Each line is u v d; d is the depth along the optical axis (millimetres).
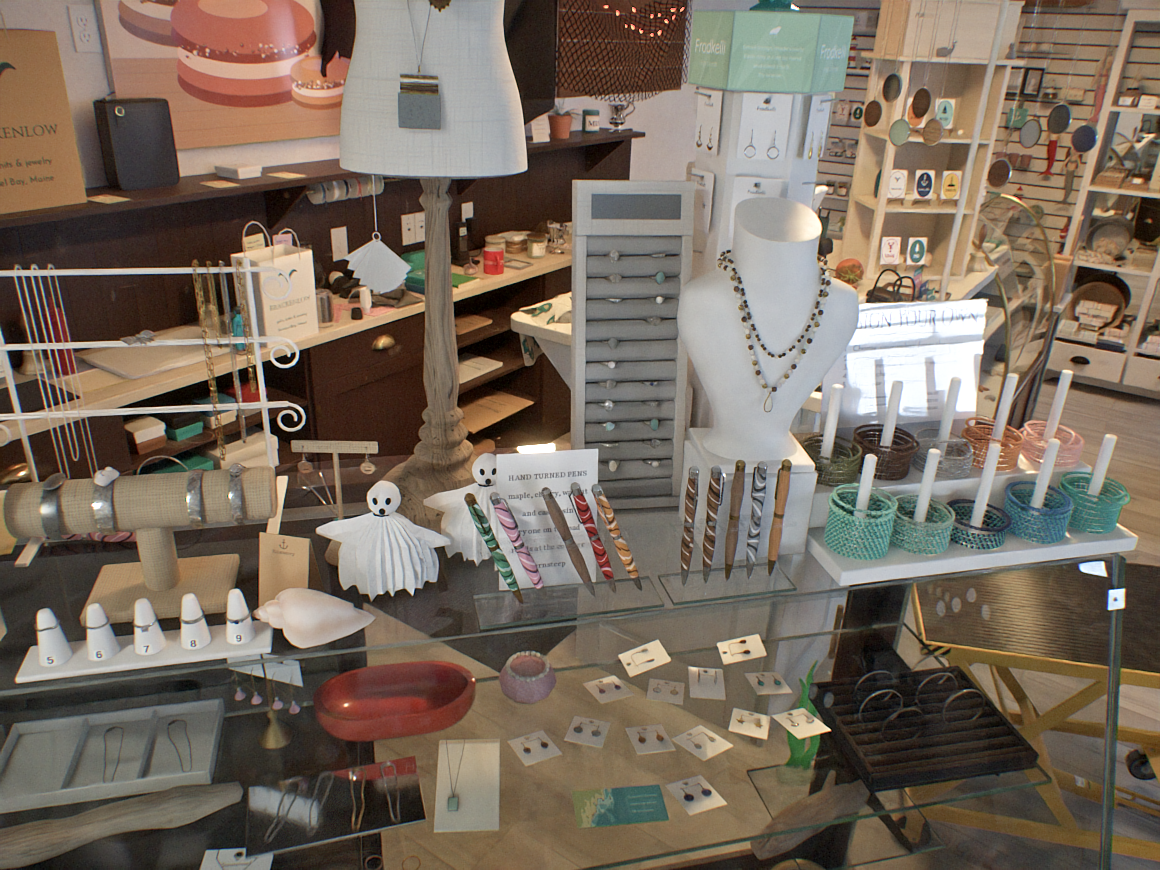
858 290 2806
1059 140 5090
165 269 890
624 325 984
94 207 2238
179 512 815
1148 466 4228
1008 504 1002
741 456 940
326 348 2839
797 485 941
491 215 3892
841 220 3310
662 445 1032
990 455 955
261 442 2778
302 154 3012
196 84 2608
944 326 1082
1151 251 4907
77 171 2238
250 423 2704
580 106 4217
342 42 2892
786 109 924
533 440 4009
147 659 775
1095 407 4890
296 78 2878
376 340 3007
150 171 2469
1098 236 5104
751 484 926
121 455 2356
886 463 1000
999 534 963
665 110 4857
